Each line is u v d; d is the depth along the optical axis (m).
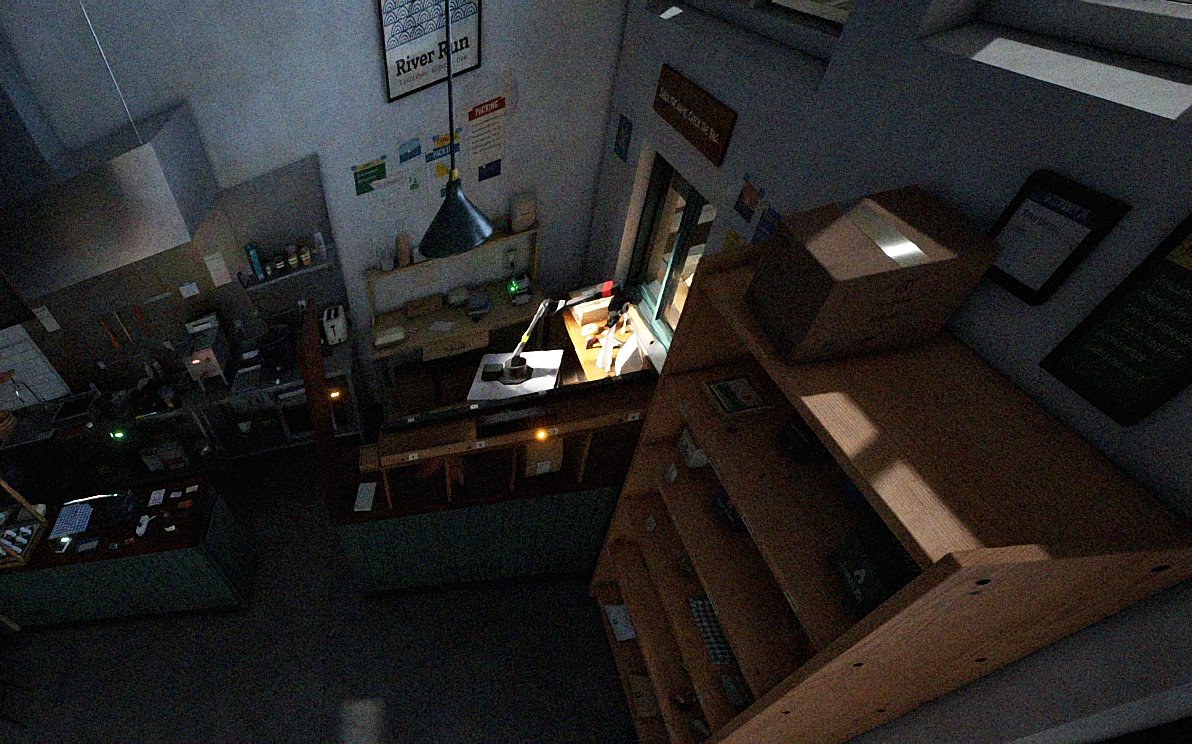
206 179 3.090
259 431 4.525
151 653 3.789
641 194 2.609
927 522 0.886
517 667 2.839
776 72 1.534
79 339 4.245
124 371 4.473
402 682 3.008
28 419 4.925
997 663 1.036
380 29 2.600
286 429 4.167
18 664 4.195
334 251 3.458
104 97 2.920
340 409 3.984
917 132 1.126
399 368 4.004
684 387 1.677
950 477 0.918
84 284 3.846
